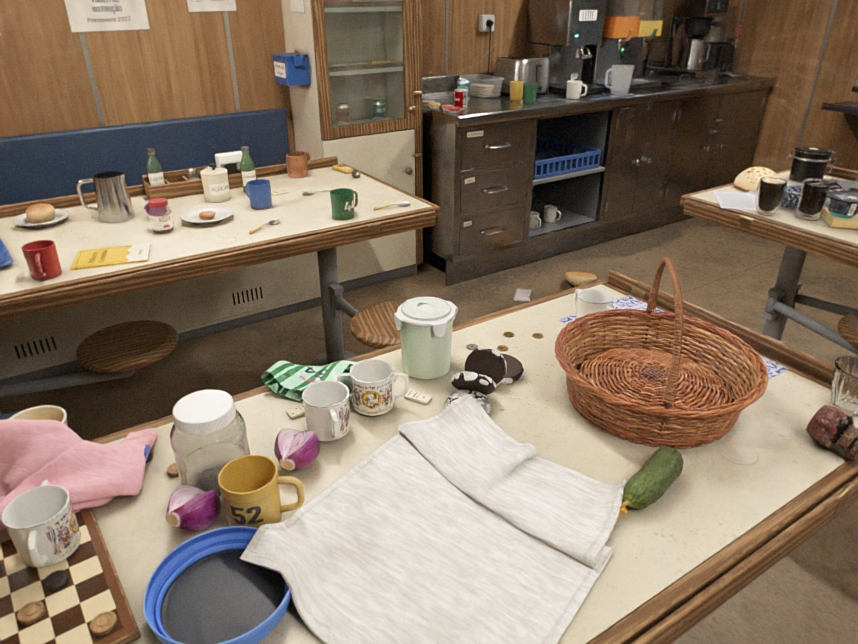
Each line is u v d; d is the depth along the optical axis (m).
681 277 3.509
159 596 0.779
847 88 3.862
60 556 0.818
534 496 0.926
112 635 0.730
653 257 3.772
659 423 1.011
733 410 0.980
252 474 0.915
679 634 0.795
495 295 3.317
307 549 0.853
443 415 1.116
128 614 0.755
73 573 0.809
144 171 2.827
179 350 2.830
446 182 3.167
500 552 0.848
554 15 3.446
